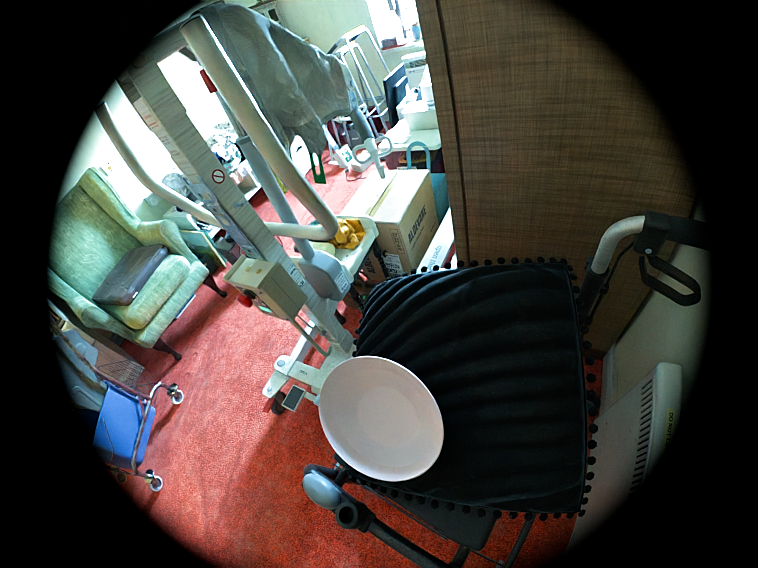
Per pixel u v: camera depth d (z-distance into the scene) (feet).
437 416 1.124
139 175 2.140
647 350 2.180
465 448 1.150
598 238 2.093
